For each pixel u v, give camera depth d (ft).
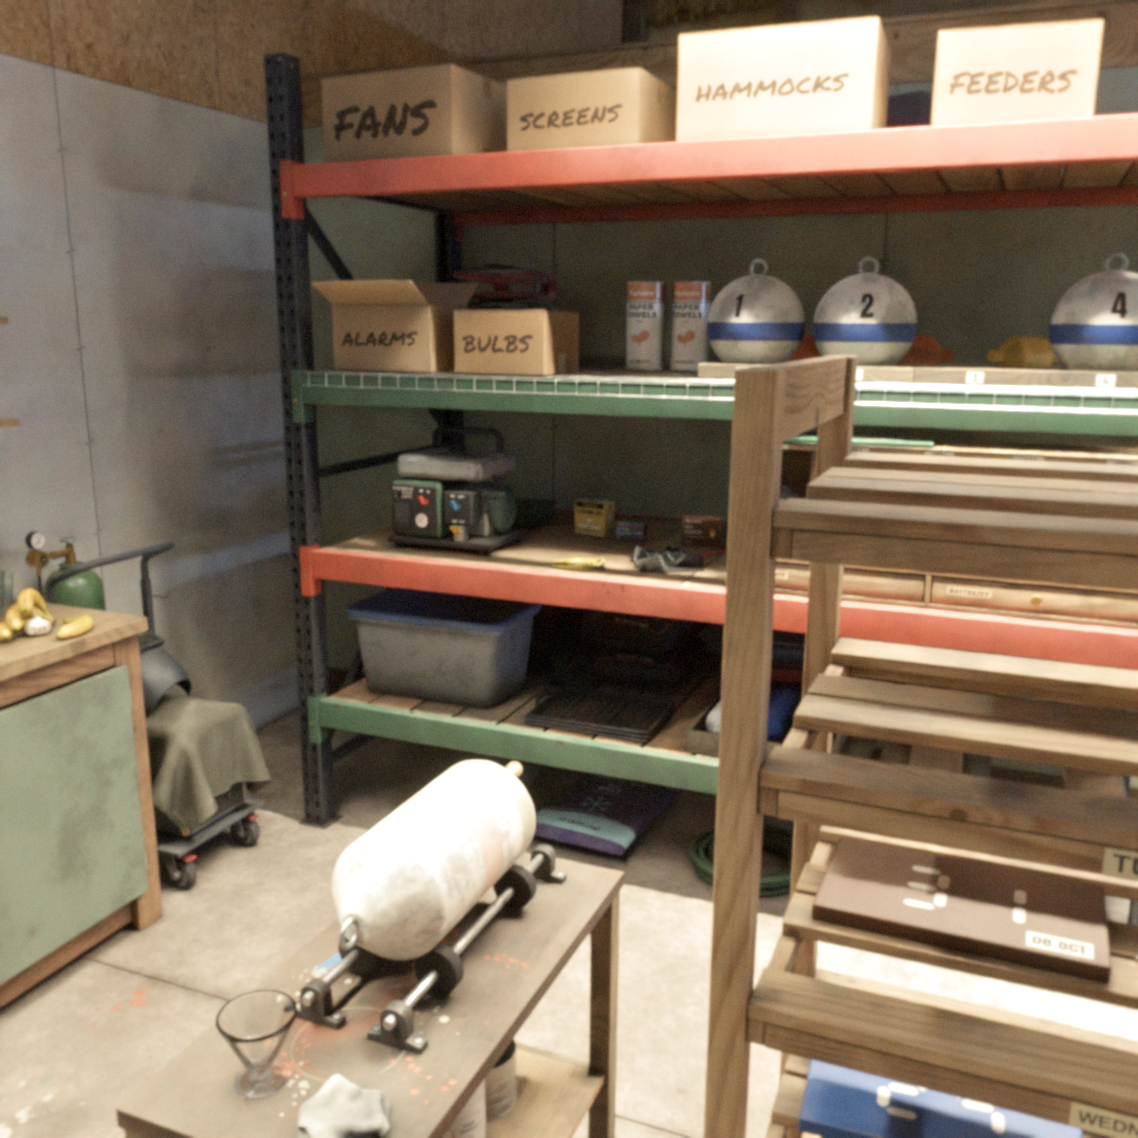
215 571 13.892
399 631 11.628
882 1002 3.478
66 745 8.905
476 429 11.643
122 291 12.035
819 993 3.523
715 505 13.369
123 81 11.772
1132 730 3.624
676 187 10.996
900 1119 4.000
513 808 6.053
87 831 9.203
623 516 13.547
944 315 11.904
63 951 9.291
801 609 9.468
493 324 10.346
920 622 9.097
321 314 14.970
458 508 11.153
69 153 11.208
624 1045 8.478
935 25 11.337
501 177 9.695
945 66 8.548
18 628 8.809
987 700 3.906
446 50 17.954
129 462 12.367
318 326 15.029
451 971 5.410
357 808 12.577
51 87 10.932
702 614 9.834
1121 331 8.380
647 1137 7.522
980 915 3.875
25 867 8.636
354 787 13.143
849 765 3.323
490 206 12.905
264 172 14.042
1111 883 4.240
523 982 5.640
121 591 12.439
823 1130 3.982
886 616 9.196
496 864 5.800
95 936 9.616
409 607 11.909
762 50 8.960
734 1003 3.476
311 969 5.742
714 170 8.968
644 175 9.199
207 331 13.343
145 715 10.799
